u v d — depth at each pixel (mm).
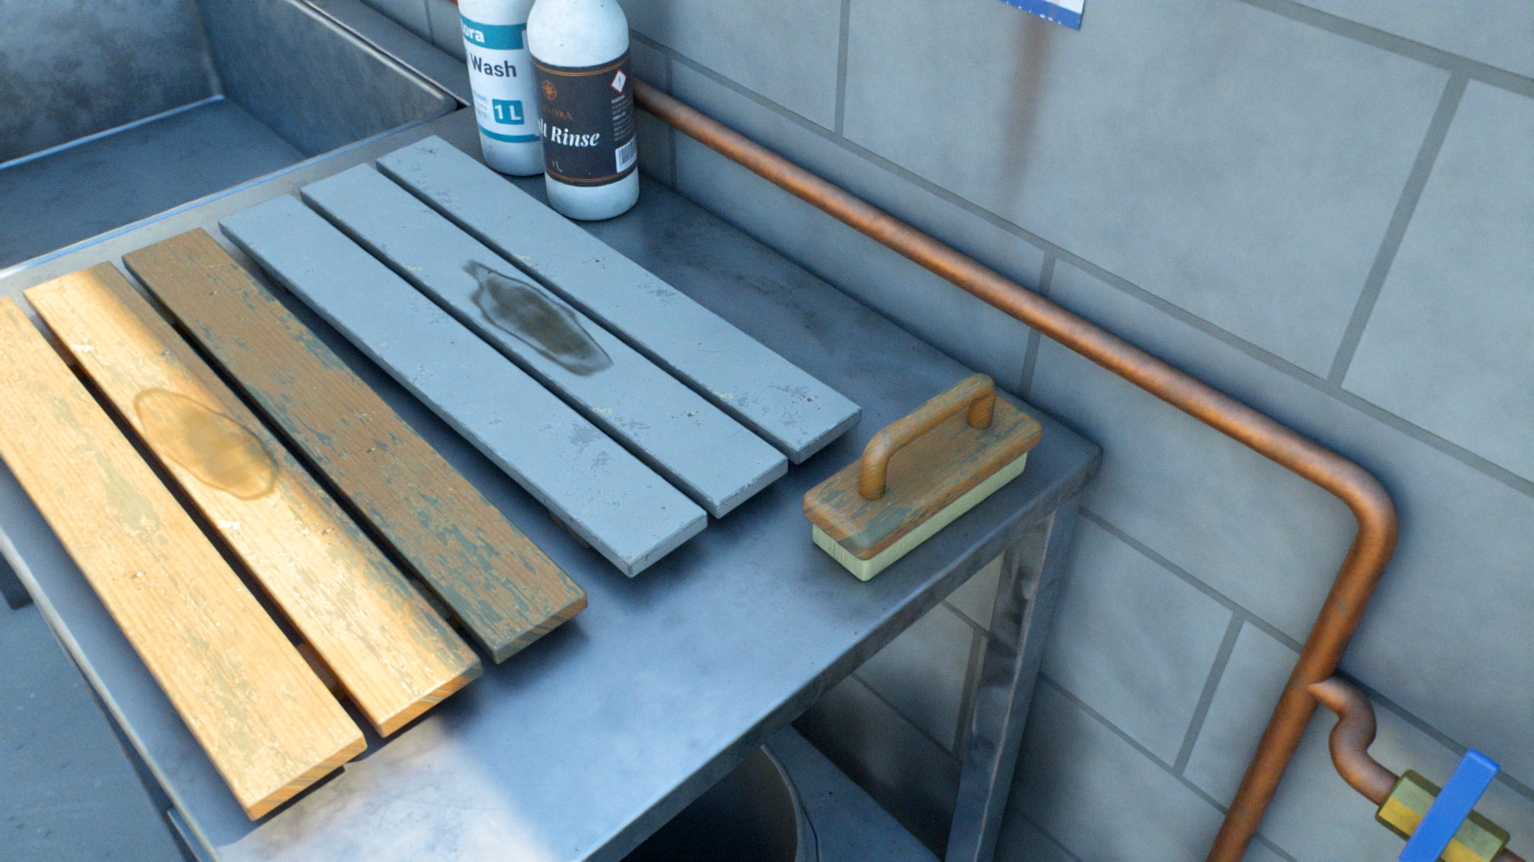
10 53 1522
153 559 753
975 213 884
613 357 900
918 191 916
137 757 1274
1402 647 788
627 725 703
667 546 772
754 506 832
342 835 653
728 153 1020
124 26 1594
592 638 749
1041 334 891
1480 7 590
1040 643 1002
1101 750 1063
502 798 669
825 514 767
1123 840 1100
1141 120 750
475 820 659
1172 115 733
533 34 990
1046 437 885
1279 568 830
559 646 744
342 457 820
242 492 795
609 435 856
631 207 1105
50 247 1449
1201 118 720
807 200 975
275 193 1115
